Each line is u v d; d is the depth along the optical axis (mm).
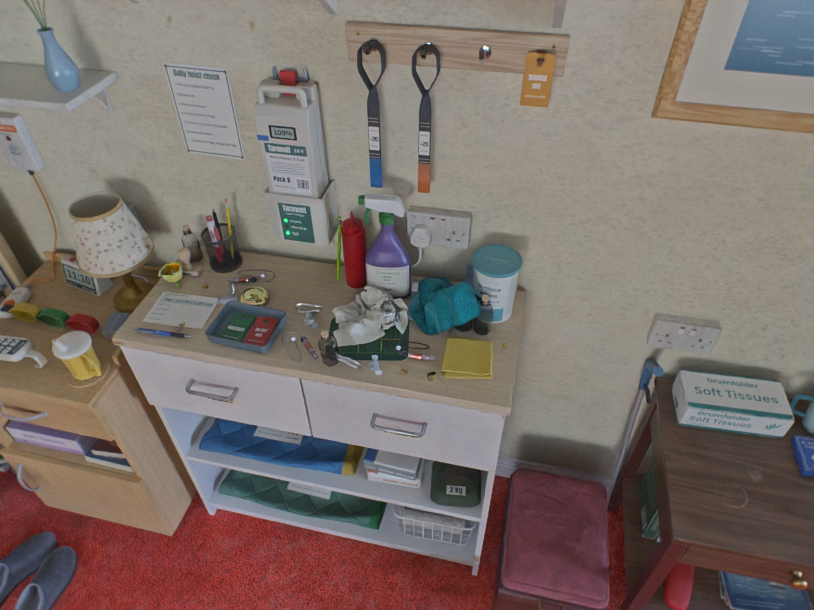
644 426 1563
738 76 991
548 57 1010
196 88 1256
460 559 1694
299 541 1819
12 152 1470
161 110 1318
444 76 1116
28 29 1256
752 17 929
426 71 1118
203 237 1559
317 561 1772
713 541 1164
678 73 1001
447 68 1105
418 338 1286
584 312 1430
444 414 1208
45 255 1705
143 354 1318
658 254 1271
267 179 1276
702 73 1001
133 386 1482
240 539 1826
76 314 1482
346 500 1813
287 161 1231
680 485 1256
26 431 1611
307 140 1185
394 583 1721
